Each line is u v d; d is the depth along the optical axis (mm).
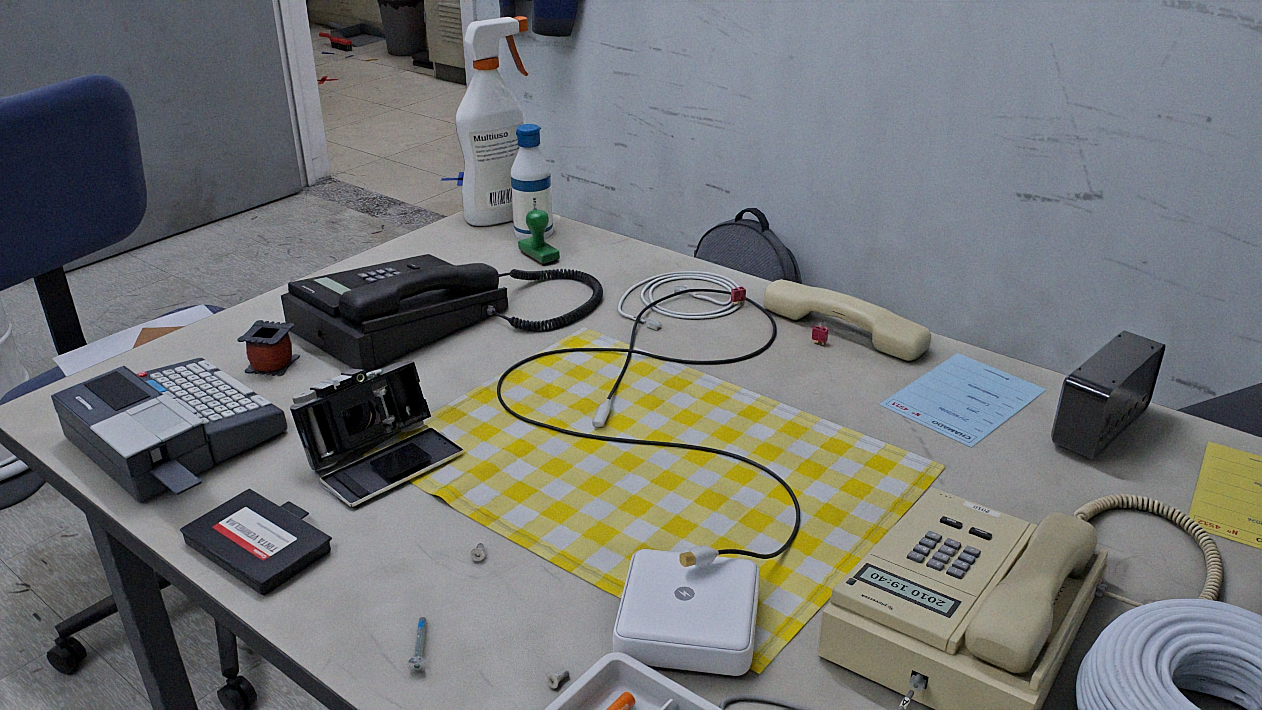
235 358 1139
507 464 961
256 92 3361
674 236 2638
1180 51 1748
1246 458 960
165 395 973
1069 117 1912
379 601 810
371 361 1105
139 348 1160
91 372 1116
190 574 836
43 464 969
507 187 1437
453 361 1130
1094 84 1860
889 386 1078
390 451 981
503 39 2739
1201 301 1890
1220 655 688
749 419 1025
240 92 3318
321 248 3210
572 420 1025
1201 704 710
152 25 3030
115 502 918
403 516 901
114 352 1721
